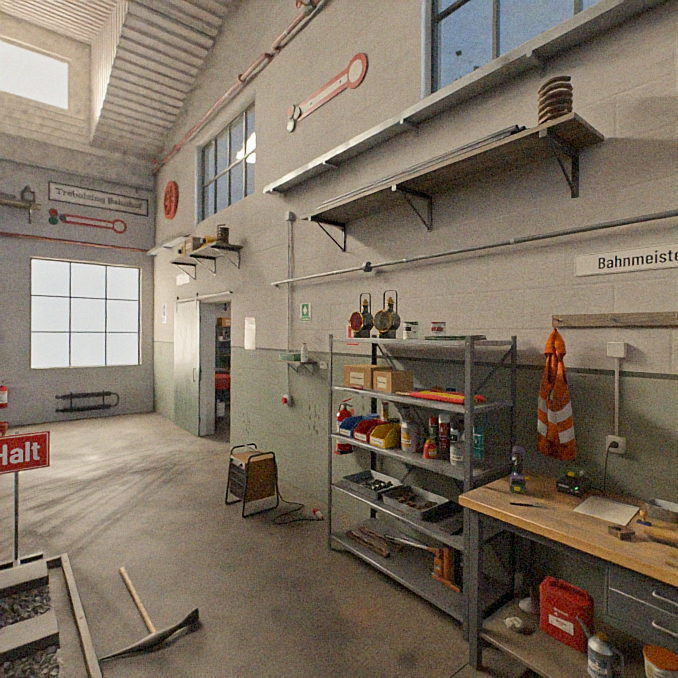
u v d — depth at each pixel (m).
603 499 2.111
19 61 7.690
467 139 2.939
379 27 3.631
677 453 2.020
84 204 8.219
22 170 7.621
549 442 2.436
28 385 7.700
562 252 2.438
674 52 2.033
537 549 2.548
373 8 3.691
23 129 7.658
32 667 1.981
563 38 2.308
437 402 2.536
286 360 4.439
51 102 8.001
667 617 1.516
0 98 7.448
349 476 3.337
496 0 2.895
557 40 2.324
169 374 8.187
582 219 2.354
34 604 2.458
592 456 2.311
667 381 2.051
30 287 7.800
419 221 3.277
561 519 1.888
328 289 4.191
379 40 3.631
